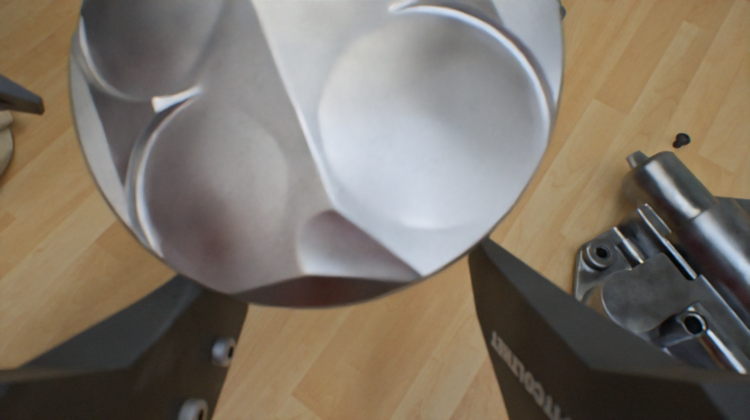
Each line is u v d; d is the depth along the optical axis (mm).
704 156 365
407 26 81
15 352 302
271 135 78
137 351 75
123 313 85
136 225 83
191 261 82
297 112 76
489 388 296
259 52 78
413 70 79
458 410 291
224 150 79
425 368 301
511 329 100
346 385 296
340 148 76
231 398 293
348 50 79
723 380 54
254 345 306
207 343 97
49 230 336
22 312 313
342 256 75
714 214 280
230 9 80
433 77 79
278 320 312
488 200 77
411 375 299
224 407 291
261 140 78
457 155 77
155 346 78
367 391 295
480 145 78
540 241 336
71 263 326
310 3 80
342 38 80
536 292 94
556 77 80
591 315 87
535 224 341
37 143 365
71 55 87
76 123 85
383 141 76
